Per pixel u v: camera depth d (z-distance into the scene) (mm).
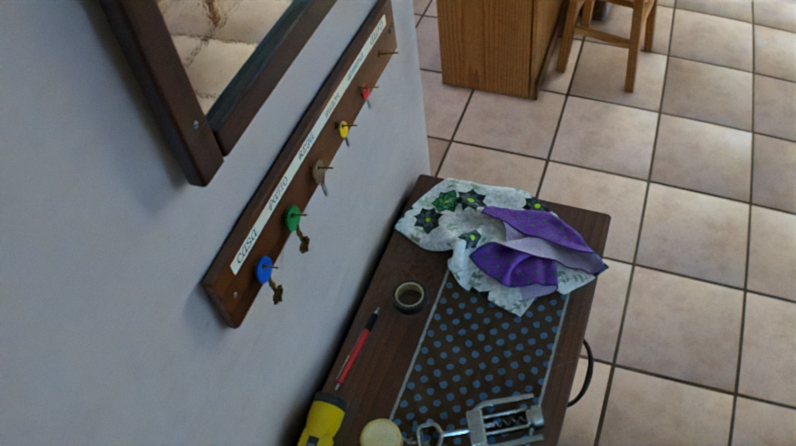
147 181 504
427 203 1112
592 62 2502
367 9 827
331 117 763
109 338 498
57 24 382
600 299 1886
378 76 871
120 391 523
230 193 624
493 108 2390
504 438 869
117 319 503
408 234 1071
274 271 748
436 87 2483
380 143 983
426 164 1241
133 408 545
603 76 2450
